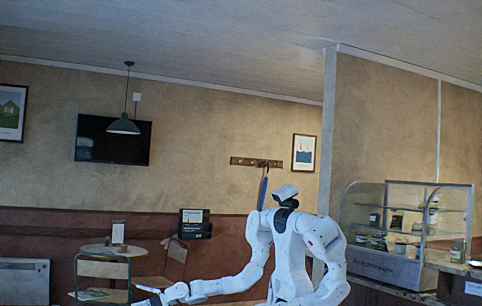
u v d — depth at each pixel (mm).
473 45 2663
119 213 4261
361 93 3077
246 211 4927
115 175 4256
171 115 4534
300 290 2045
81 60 3932
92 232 4122
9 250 3763
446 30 2458
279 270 2142
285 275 2098
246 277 2169
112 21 2774
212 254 4725
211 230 4640
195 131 4656
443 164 3510
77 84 4091
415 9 2205
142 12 2586
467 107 3693
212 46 3269
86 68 4111
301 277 2085
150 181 4421
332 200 2940
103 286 4170
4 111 3760
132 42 3263
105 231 4182
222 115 4805
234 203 4859
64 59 3911
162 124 4488
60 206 4002
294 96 5184
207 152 4717
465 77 3521
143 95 4398
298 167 5247
